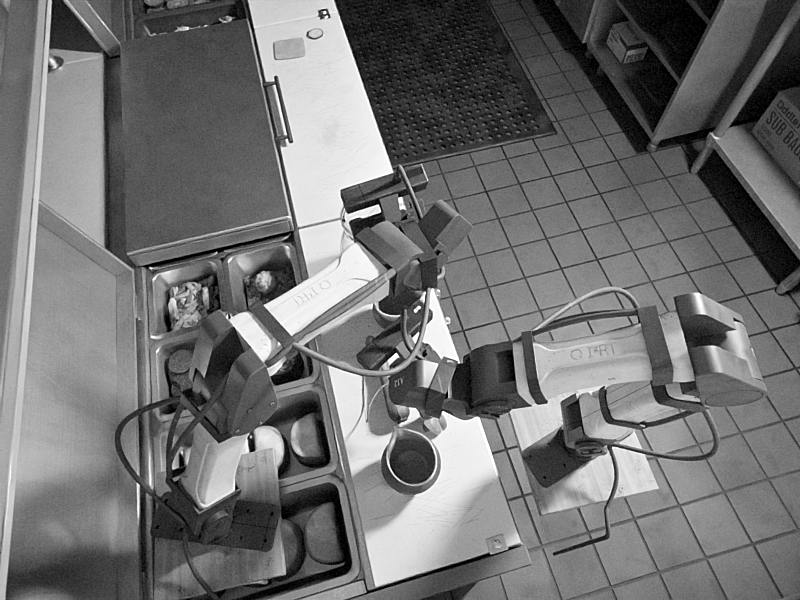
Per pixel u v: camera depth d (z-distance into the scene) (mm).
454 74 2747
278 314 585
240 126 1288
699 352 530
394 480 851
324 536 929
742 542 1681
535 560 1673
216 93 1347
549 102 2643
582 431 773
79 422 895
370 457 936
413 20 2969
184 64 1403
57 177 1277
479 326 2071
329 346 1041
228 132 1280
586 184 2387
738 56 2016
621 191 2362
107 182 1282
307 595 864
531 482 893
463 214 2330
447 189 2401
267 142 1260
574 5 2617
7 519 391
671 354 545
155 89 1360
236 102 1329
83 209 1227
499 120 2580
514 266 2193
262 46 1486
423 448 914
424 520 884
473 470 920
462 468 922
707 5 1910
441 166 2467
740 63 2051
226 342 582
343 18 2997
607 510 854
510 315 2085
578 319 607
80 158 1304
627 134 2523
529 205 2346
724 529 1700
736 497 1744
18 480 747
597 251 2215
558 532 1709
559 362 599
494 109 2617
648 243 2226
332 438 983
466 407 664
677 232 2247
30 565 723
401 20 2990
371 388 997
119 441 726
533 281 2156
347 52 1463
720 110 2261
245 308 1195
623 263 2183
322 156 1282
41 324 886
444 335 1045
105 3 1571
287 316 585
